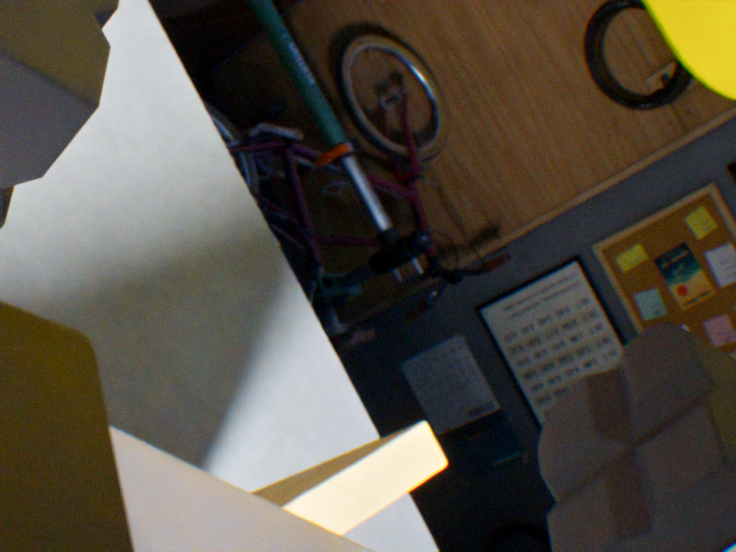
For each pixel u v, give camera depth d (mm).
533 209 5021
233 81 5963
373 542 821
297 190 4227
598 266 4881
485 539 5531
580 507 107
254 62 5851
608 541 102
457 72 5129
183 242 845
